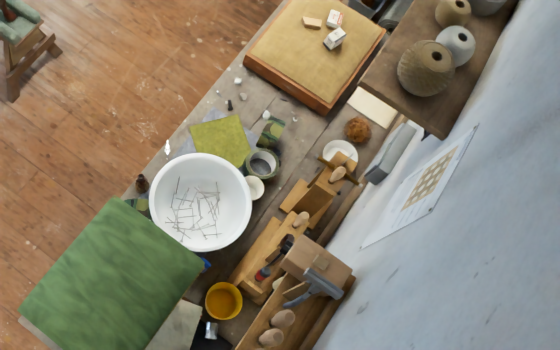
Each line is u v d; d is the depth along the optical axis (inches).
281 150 64.58
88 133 102.90
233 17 113.00
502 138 26.13
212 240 59.83
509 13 42.78
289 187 62.97
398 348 21.86
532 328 13.55
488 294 17.40
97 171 100.34
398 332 23.03
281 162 64.04
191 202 61.26
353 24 66.13
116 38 110.43
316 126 65.80
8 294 92.00
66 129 103.05
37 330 56.63
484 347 15.41
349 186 63.21
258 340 35.46
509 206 20.23
